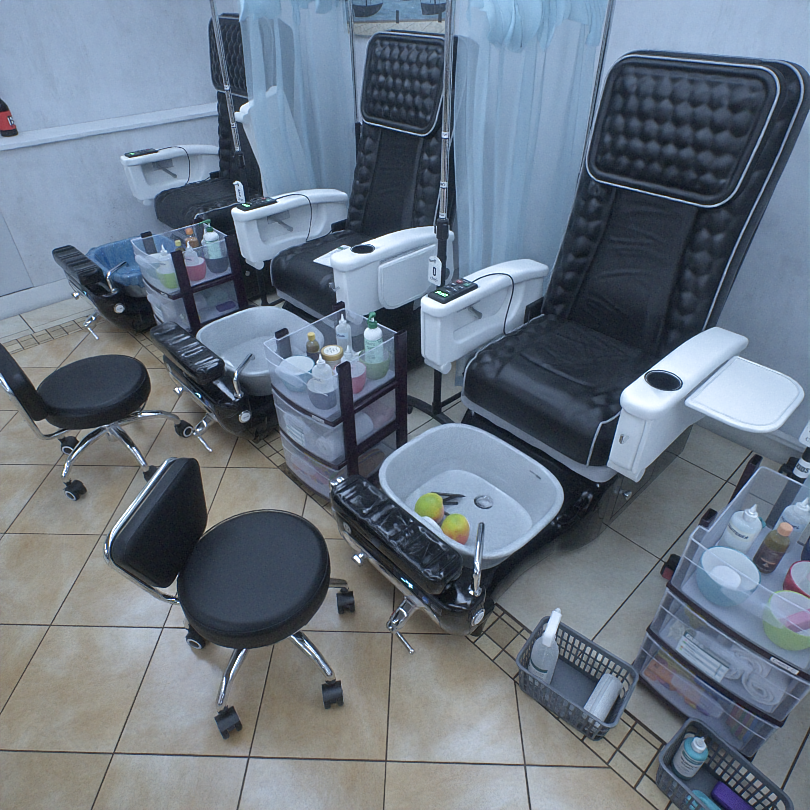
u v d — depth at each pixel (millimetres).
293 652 1698
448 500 1876
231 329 2581
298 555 1497
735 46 1852
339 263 2058
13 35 3013
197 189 3299
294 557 1492
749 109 1485
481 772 1442
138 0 3321
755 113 1484
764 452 2340
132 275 2922
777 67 1475
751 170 1542
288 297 2640
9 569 1941
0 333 3195
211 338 2514
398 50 2319
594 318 1993
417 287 2337
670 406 1398
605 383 1751
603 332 1986
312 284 2396
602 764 1454
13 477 2292
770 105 1457
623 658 1675
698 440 2432
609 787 1414
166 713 1563
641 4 1996
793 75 1460
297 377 1886
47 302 3441
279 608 1379
